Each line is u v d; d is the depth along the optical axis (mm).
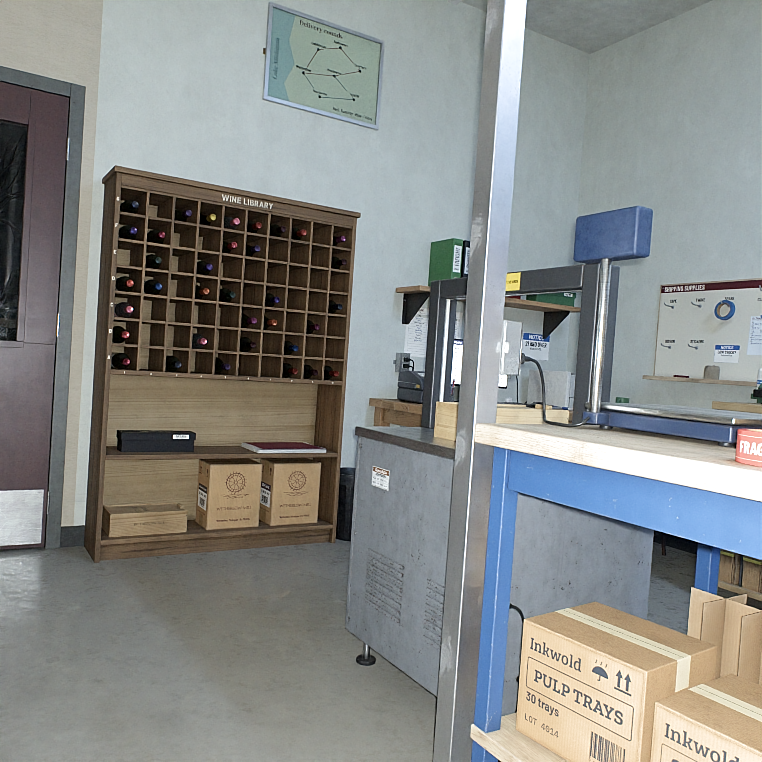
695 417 1322
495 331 1503
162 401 3537
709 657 1353
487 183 1486
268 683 2103
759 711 1168
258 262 3534
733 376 3894
